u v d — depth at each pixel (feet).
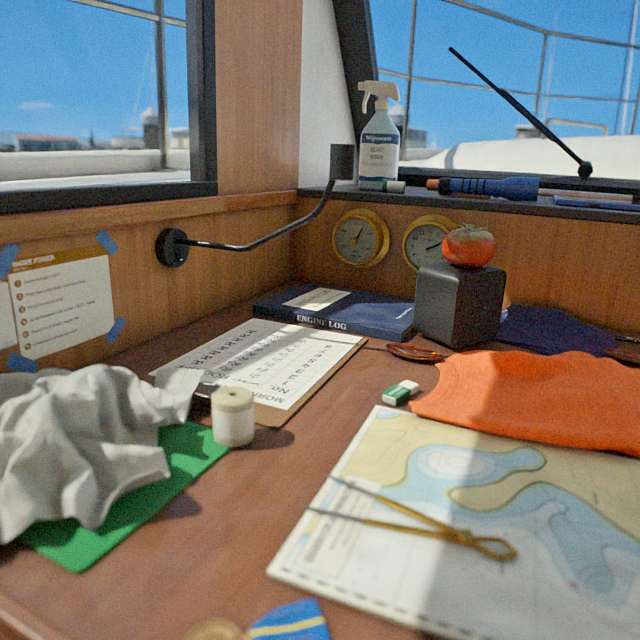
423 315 2.626
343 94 4.242
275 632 0.963
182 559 1.154
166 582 1.086
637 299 2.897
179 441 1.623
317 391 2.044
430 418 1.818
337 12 3.817
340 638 0.971
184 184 2.593
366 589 1.068
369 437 1.679
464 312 2.486
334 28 3.878
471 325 2.549
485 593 1.064
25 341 1.911
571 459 1.580
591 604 1.034
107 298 2.261
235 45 2.792
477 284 2.482
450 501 1.367
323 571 1.114
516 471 1.511
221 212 2.878
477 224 3.190
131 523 1.245
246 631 0.978
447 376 2.217
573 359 2.138
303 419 1.819
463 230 2.497
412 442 1.657
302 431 1.738
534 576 1.111
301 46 3.463
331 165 2.030
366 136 3.611
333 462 1.564
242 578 1.109
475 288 2.482
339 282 3.740
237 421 1.570
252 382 2.068
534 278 3.126
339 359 2.343
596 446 1.600
